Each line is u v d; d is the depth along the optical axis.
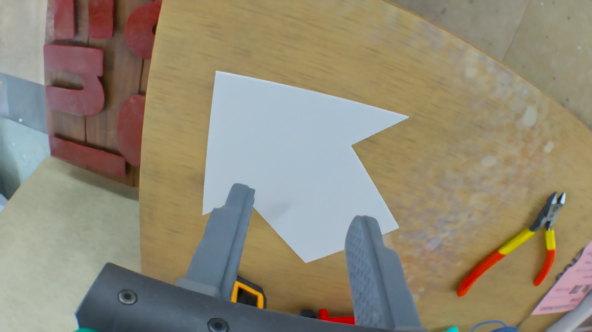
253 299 0.229
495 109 0.156
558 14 0.730
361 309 0.115
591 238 0.212
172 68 0.156
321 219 0.205
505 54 0.849
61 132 0.639
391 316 0.098
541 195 0.187
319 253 0.223
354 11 0.136
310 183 0.190
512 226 0.204
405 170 0.182
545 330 0.322
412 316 0.099
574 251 0.222
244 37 0.146
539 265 0.232
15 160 1.230
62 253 0.581
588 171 0.172
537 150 0.167
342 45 0.146
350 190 0.191
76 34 0.507
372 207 0.197
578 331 0.333
